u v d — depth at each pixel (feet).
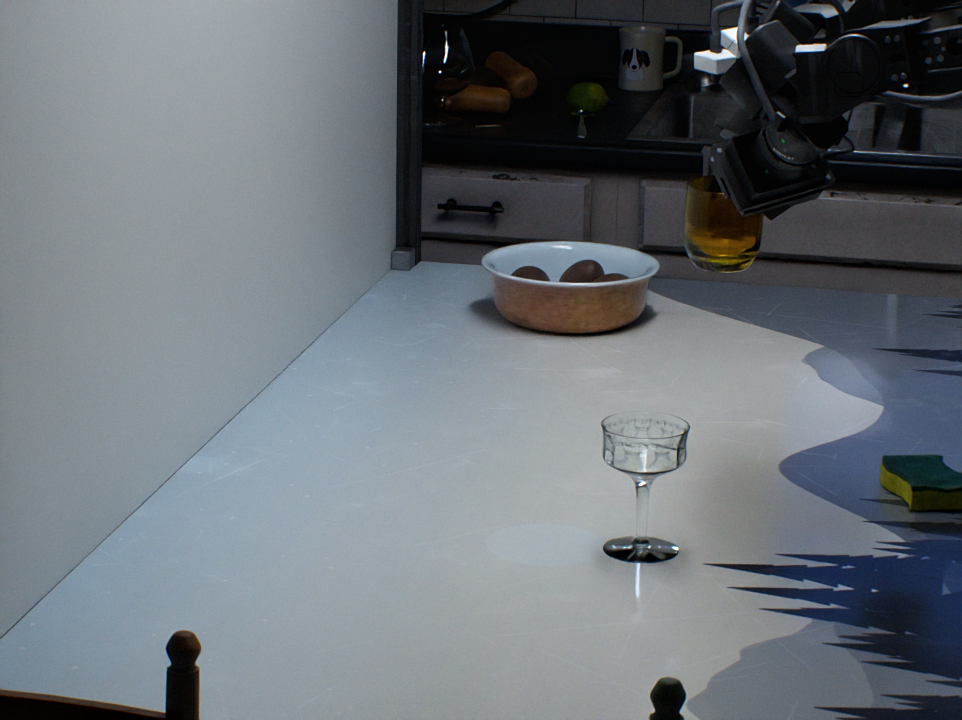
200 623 7.208
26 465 7.166
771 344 10.203
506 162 13.309
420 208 11.368
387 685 6.805
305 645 7.065
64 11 7.188
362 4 10.465
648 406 9.342
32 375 7.159
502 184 13.278
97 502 7.769
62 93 7.221
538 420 9.149
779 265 13.153
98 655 6.969
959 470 8.678
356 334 10.236
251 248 9.170
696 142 13.156
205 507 8.169
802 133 7.380
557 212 13.258
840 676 6.920
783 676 6.913
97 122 7.517
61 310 7.344
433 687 6.797
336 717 6.597
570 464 8.665
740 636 7.187
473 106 13.778
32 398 7.173
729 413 9.275
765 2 7.839
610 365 9.864
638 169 13.079
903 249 12.927
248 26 8.928
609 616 7.317
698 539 7.961
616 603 7.417
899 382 9.707
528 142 13.160
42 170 7.115
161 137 8.098
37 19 6.994
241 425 9.026
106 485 7.837
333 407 9.258
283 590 7.470
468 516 8.131
